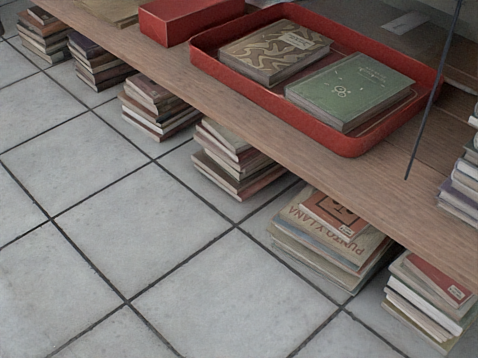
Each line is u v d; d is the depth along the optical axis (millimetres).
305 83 967
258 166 1127
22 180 1174
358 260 922
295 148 879
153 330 907
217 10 1148
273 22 1210
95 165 1220
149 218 1104
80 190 1157
